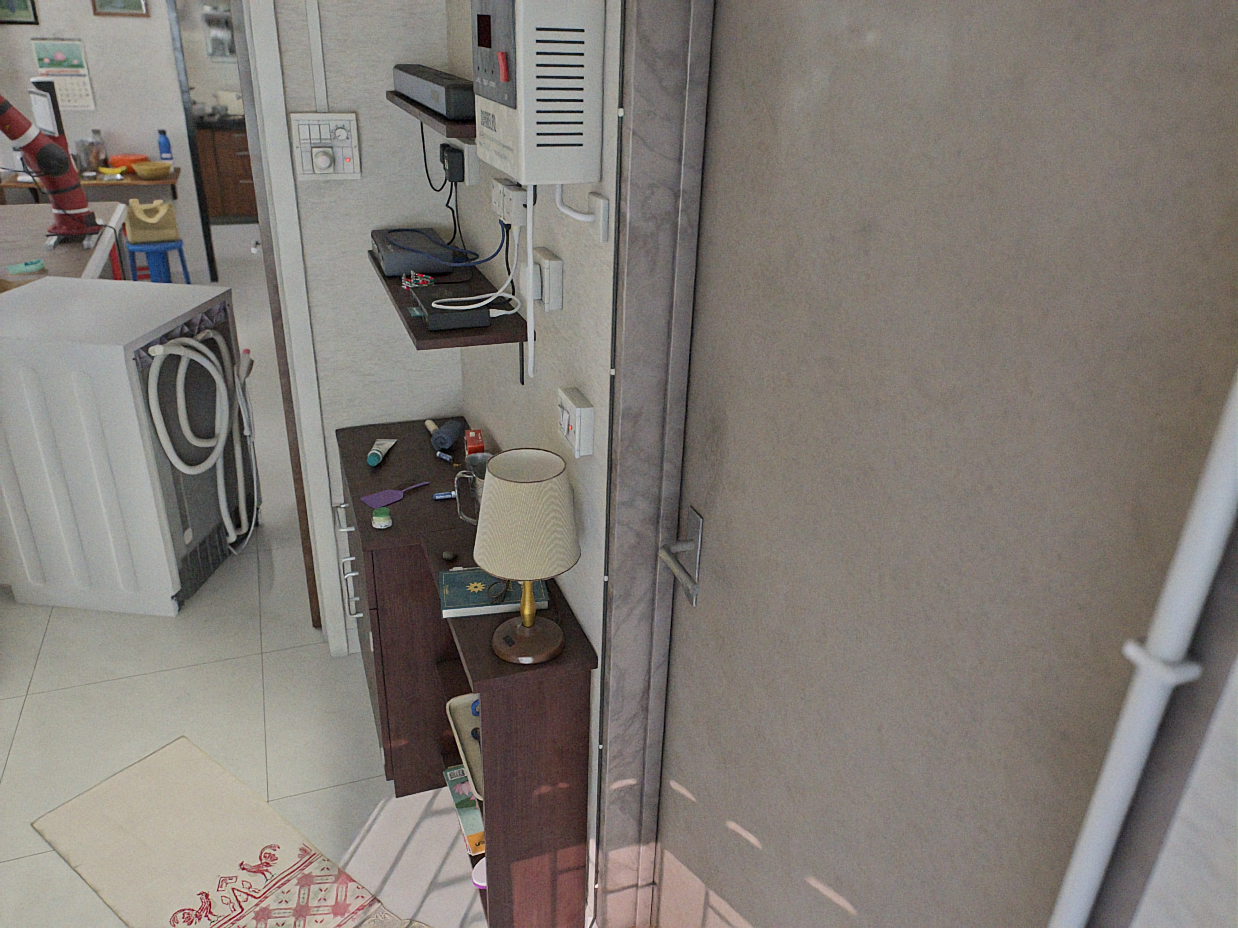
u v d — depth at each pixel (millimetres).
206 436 2944
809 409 1043
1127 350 642
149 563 2777
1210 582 483
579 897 1839
